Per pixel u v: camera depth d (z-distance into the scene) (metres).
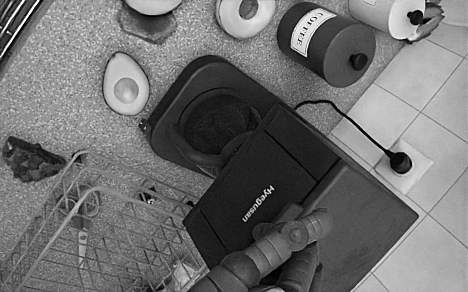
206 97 0.603
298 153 0.400
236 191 0.437
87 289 0.732
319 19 0.577
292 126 0.418
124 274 0.795
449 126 0.697
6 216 0.581
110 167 0.634
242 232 0.411
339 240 0.433
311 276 0.208
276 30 0.645
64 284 0.694
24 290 0.683
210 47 0.603
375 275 0.676
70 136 0.567
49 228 0.637
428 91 0.751
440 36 0.778
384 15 0.616
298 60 0.627
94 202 0.656
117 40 0.524
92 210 0.663
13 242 0.614
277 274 0.263
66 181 0.606
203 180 0.755
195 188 0.757
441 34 0.778
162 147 0.614
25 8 0.807
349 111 0.855
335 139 0.849
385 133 0.779
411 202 0.689
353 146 0.814
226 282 0.182
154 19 0.533
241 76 0.613
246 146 0.452
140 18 0.522
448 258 0.608
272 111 0.445
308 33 0.580
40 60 0.484
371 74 0.827
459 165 0.657
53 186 0.572
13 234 0.606
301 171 0.390
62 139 0.563
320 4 0.658
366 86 0.841
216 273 0.187
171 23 0.549
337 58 0.560
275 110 0.443
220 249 0.422
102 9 0.490
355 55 0.555
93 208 0.662
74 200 0.620
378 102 0.817
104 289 0.792
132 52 0.545
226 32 0.602
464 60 0.724
